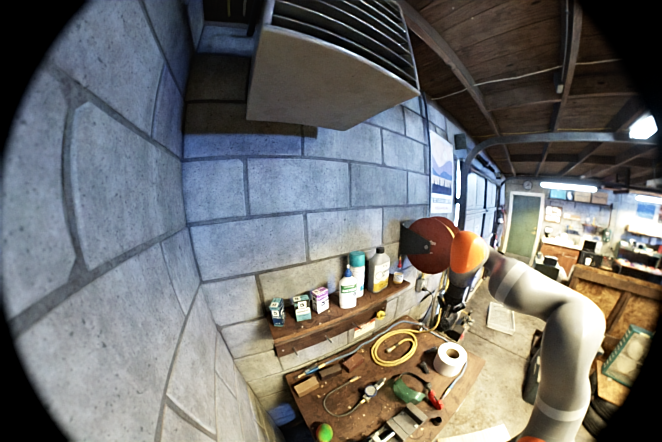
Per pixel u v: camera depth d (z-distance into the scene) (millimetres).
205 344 336
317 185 613
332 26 164
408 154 845
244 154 467
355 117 400
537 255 1983
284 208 567
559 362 103
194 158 393
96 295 74
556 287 196
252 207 512
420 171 925
